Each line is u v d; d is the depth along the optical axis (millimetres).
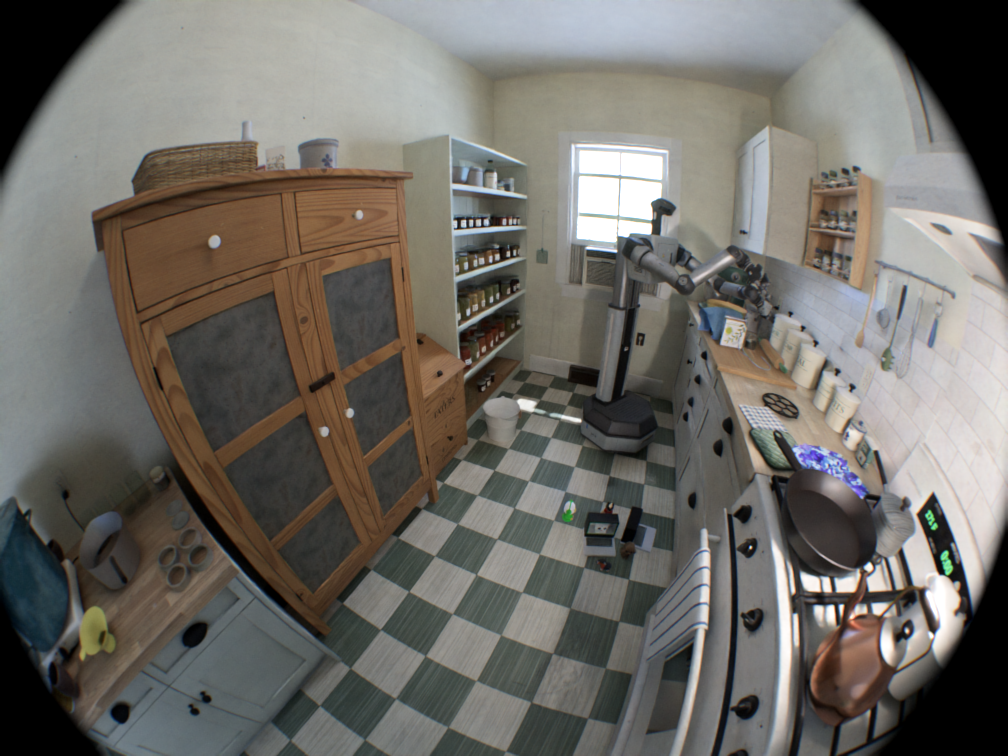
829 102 477
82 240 314
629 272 1658
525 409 2586
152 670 245
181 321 480
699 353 1731
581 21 973
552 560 1421
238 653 519
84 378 424
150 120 348
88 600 224
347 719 709
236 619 532
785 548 444
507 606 1218
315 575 979
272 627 643
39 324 227
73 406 387
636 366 2700
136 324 377
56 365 313
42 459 251
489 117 2107
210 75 440
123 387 570
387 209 977
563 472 1958
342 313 940
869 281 610
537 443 2214
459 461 2067
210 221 475
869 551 279
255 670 560
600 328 2699
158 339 434
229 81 522
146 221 332
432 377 1708
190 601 393
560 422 2422
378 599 1223
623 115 1762
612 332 1916
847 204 658
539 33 1170
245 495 706
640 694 655
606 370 2048
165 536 512
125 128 278
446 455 1956
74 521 345
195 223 443
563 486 1854
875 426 565
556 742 670
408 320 1237
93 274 392
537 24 1065
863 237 578
